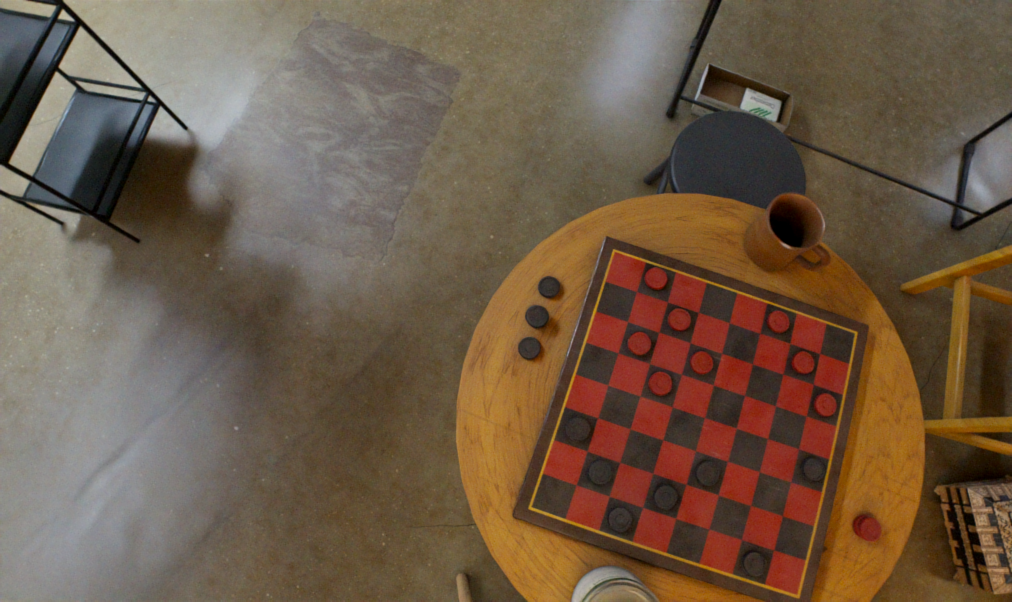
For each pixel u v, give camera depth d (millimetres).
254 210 1638
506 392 779
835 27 1784
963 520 1316
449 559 1387
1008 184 1630
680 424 748
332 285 1575
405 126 1700
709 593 707
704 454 738
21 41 1227
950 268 1373
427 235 1608
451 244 1600
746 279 815
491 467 754
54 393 1505
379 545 1397
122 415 1487
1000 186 1628
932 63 1746
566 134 1685
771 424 746
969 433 1302
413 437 1466
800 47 1763
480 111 1709
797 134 1679
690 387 761
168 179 1672
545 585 714
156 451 1461
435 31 1791
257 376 1512
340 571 1381
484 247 1596
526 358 784
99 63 1795
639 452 740
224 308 1562
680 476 731
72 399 1500
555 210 1622
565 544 727
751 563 693
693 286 797
